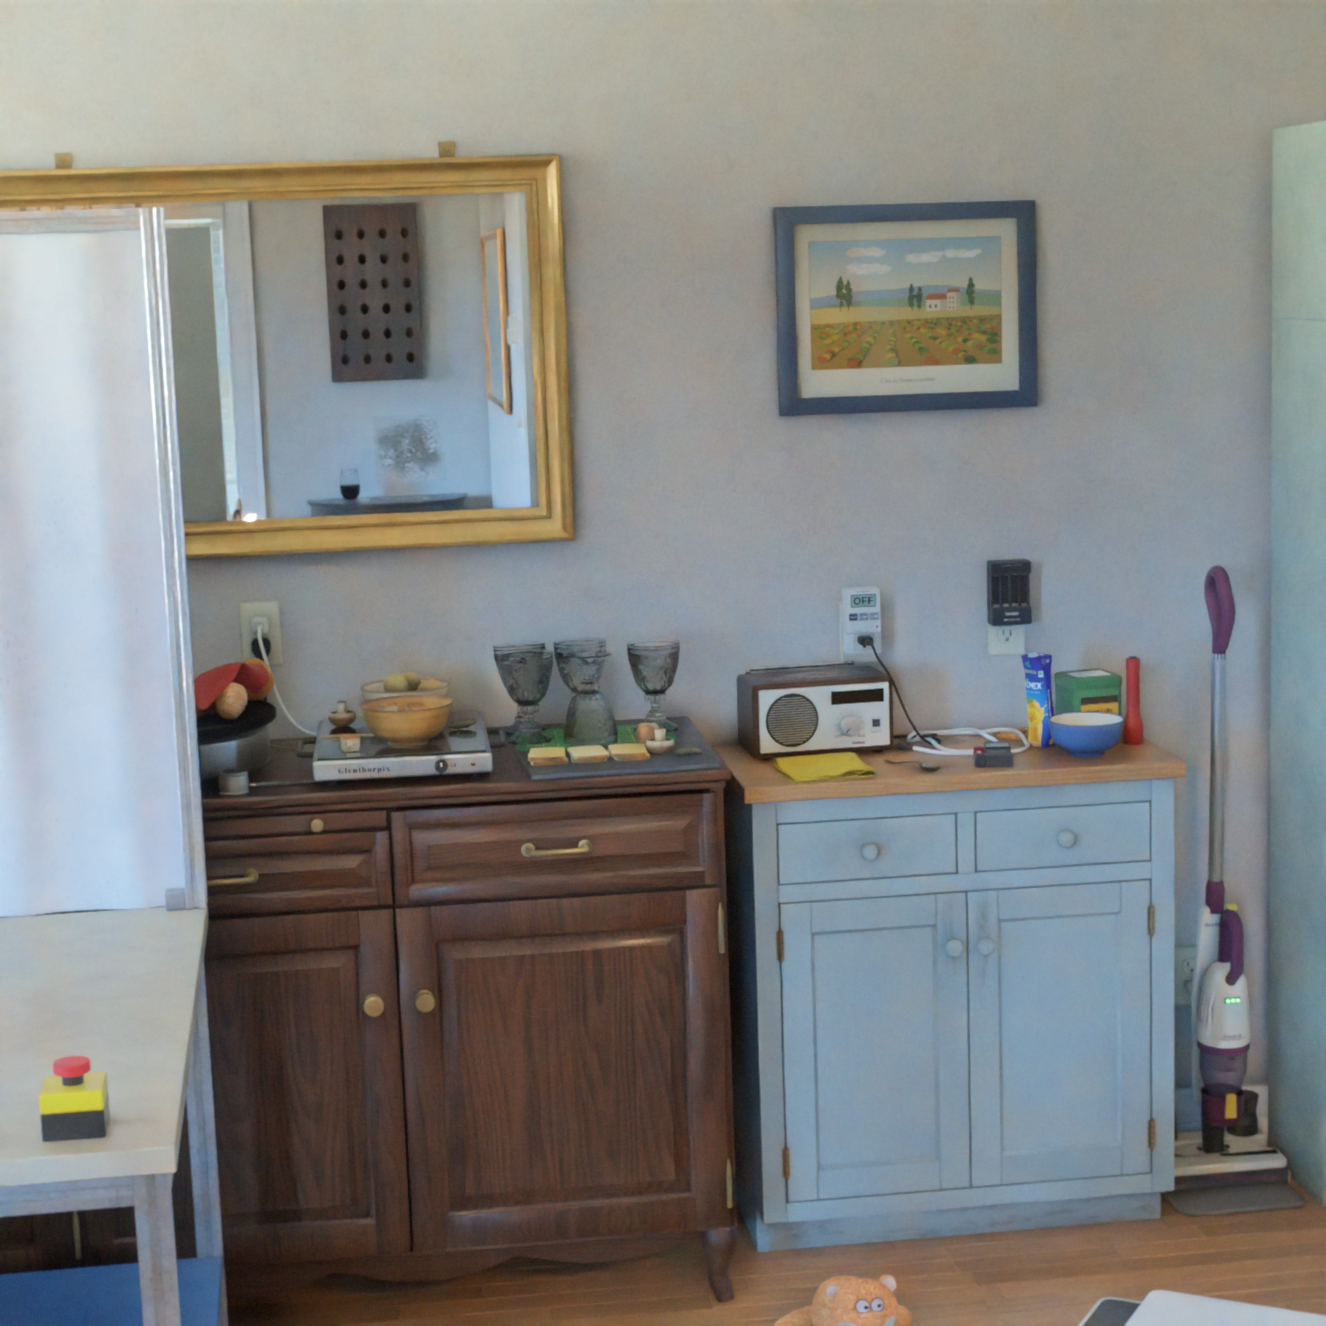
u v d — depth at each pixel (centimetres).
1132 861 417.3
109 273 354.7
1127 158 435.4
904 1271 416.2
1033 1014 419.1
